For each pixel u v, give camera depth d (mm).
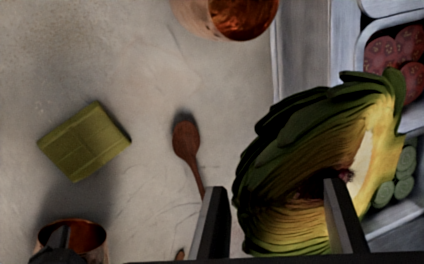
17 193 461
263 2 420
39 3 402
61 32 420
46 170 466
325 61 466
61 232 428
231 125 553
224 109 539
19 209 469
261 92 554
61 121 453
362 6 441
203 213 163
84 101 456
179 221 574
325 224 191
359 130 179
